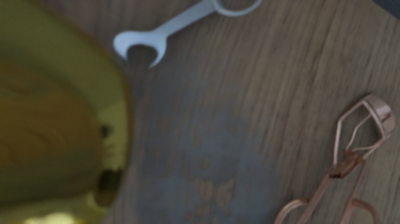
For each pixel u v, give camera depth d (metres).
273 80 0.152
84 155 0.052
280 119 0.164
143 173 0.117
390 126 0.208
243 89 0.142
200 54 0.118
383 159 0.236
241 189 0.161
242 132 0.150
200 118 0.131
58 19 0.052
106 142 0.061
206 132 0.136
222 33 0.121
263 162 0.166
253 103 0.149
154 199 0.126
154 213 0.127
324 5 0.153
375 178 0.237
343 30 0.169
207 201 0.149
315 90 0.172
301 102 0.169
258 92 0.149
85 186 0.056
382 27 0.188
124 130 0.069
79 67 0.053
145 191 0.120
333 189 0.210
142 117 0.108
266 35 0.138
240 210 0.165
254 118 0.153
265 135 0.161
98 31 0.082
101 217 0.071
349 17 0.168
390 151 0.238
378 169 0.236
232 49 0.129
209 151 0.140
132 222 0.118
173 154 0.127
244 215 0.167
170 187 0.130
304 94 0.168
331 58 0.171
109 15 0.083
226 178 0.153
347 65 0.181
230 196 0.158
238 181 0.158
